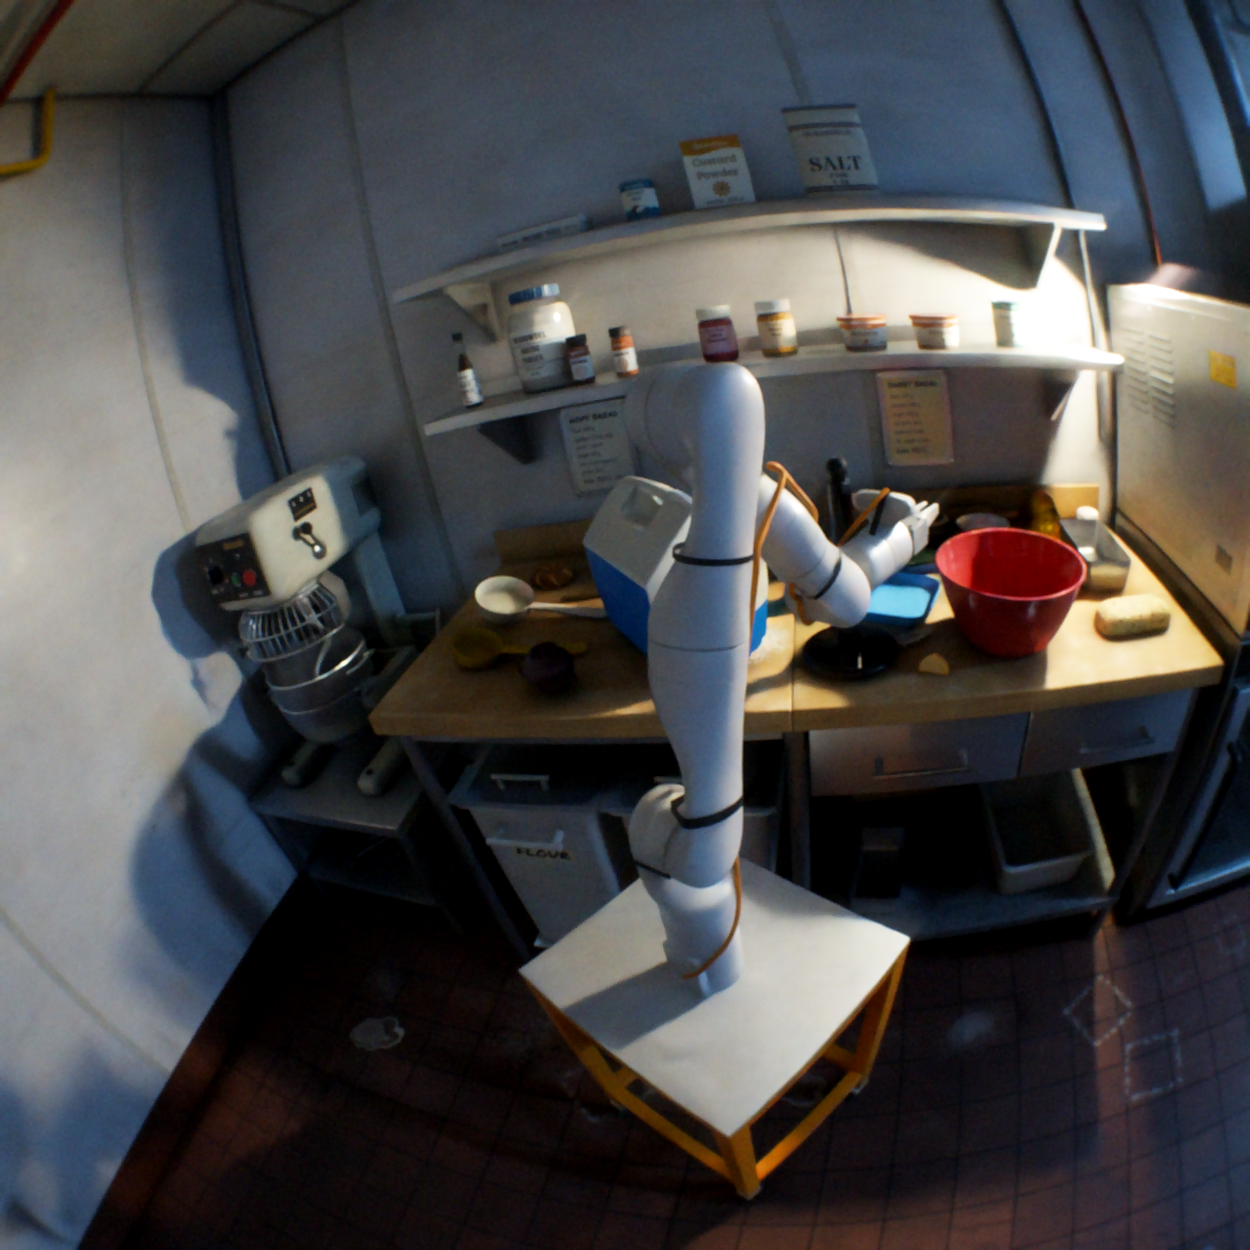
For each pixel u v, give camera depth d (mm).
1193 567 931
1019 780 1467
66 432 1088
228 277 1608
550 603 1536
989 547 1082
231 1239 672
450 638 1480
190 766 1518
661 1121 978
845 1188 849
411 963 1684
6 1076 510
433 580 1993
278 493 1456
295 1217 810
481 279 1364
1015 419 1360
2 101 384
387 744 1773
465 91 1218
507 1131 1143
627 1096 1048
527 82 1187
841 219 1180
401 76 1200
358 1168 1006
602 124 1231
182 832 1438
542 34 1096
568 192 1346
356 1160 1029
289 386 1770
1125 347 1062
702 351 1343
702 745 592
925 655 1043
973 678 953
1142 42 583
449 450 1768
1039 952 1237
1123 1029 897
